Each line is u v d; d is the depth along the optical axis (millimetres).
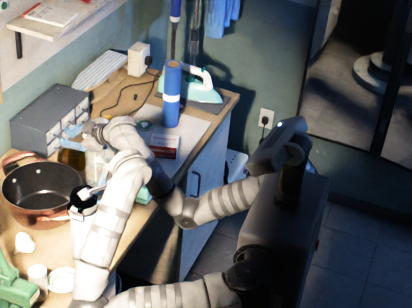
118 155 1544
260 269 1578
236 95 2932
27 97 2419
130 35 3113
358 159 3626
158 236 2844
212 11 2931
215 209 2023
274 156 1572
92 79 2664
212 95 2815
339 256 3468
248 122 3701
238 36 3443
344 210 3774
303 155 1620
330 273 3359
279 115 3621
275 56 3444
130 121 1939
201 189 2886
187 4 3430
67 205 2065
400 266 3478
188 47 3560
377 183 3672
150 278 2997
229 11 3071
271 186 1794
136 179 1539
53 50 2500
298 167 1659
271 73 3501
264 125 3649
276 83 3524
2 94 2264
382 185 3669
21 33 2270
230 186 2024
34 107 2423
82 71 2700
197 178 2776
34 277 1823
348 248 3527
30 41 2336
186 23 3489
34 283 1726
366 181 3685
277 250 1632
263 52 3451
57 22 2205
